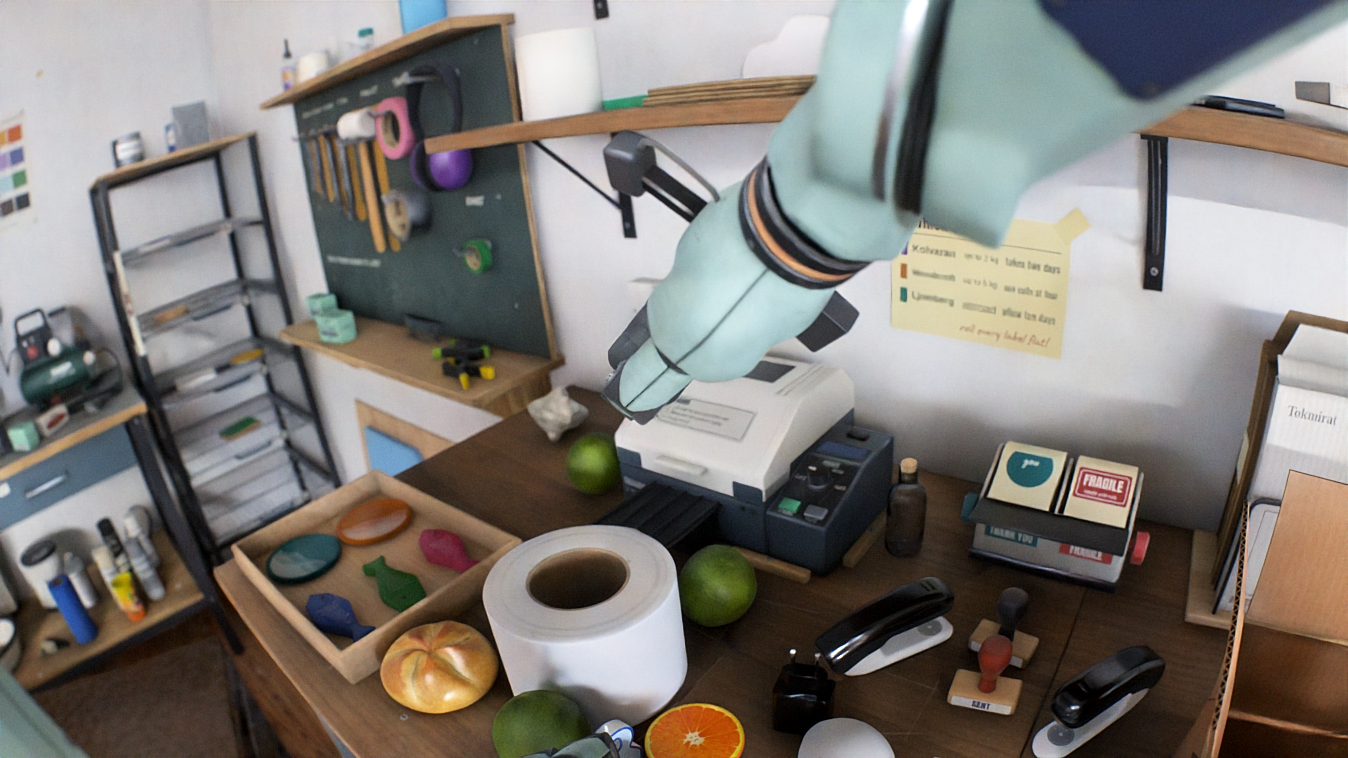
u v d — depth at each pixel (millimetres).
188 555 1705
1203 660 435
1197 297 554
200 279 2172
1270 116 370
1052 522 569
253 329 2315
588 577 596
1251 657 306
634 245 1039
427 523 832
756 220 267
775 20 763
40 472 1334
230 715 1075
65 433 1401
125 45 1756
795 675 474
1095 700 384
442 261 1337
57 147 1653
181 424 2182
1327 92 271
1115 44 110
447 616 661
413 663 555
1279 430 401
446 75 1045
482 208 1197
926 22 163
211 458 2288
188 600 1707
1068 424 698
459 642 583
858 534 702
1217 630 459
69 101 1647
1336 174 400
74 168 1721
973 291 727
